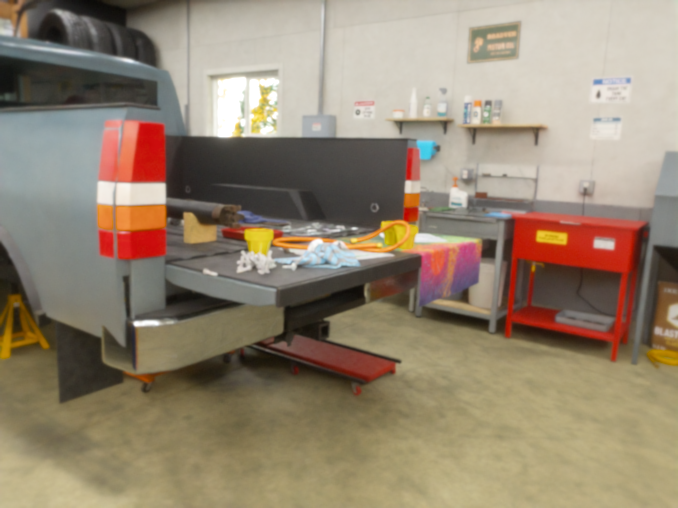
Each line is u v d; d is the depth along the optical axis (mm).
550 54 4301
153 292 1796
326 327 2548
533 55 4377
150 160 1705
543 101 4373
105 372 2217
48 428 2482
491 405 2919
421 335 4070
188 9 6672
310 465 2271
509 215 4169
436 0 4800
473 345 3892
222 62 6436
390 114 5201
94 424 2536
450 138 4873
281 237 2483
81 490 2039
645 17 3899
